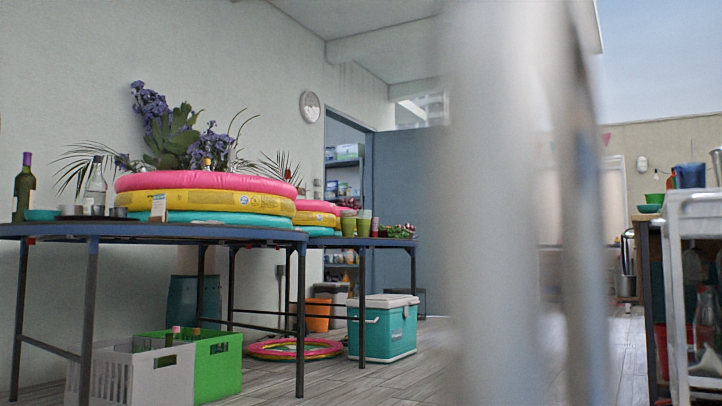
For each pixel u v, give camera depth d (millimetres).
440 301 166
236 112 3868
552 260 159
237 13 3930
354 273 6315
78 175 2584
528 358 150
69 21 2746
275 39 4337
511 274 152
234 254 3422
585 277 442
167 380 1987
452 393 158
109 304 2873
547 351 153
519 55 162
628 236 2219
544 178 159
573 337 446
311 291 4631
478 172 158
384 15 4507
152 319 3120
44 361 2548
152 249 3144
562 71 379
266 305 4069
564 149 451
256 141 4056
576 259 448
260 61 4147
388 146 5825
